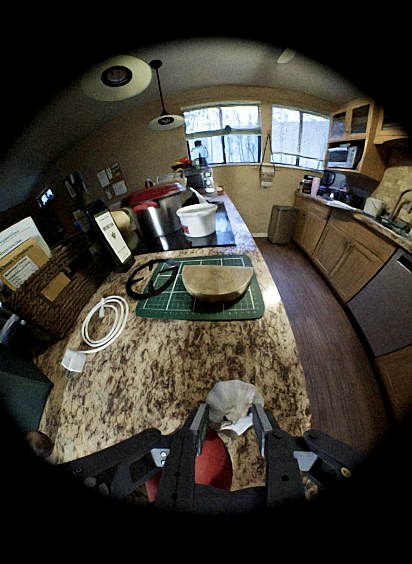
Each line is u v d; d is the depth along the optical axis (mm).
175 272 267
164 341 162
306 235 1509
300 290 1226
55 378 101
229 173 1472
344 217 801
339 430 285
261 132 996
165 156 1293
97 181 1427
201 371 129
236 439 70
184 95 666
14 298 77
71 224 1870
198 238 377
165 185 322
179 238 397
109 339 163
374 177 499
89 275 240
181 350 151
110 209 1816
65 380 104
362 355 579
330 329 843
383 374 341
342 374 553
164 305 207
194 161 1142
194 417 60
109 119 727
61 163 998
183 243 365
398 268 365
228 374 123
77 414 72
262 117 825
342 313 914
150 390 113
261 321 168
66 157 957
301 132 858
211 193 1362
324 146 897
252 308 183
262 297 195
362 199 742
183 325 179
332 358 668
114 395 103
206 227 361
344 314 900
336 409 398
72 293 195
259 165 1335
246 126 952
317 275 1347
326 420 373
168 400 105
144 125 924
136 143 1101
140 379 122
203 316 184
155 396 108
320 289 1185
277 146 1085
